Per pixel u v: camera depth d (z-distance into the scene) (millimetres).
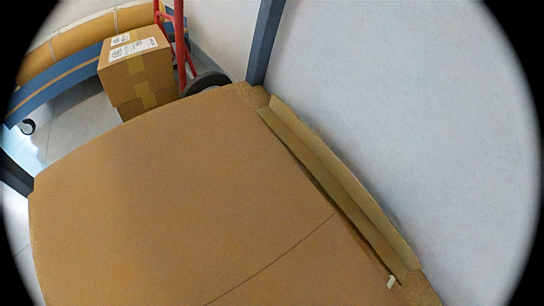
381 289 225
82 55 387
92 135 488
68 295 109
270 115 460
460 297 267
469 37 123
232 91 370
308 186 292
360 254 250
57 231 143
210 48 741
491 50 101
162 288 168
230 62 672
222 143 295
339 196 383
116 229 184
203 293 179
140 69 381
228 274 199
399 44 230
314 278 219
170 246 197
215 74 495
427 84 228
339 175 393
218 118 321
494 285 171
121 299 142
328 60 366
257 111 457
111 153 232
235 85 510
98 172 211
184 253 198
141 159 244
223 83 535
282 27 404
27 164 320
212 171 265
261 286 200
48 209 149
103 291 137
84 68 433
